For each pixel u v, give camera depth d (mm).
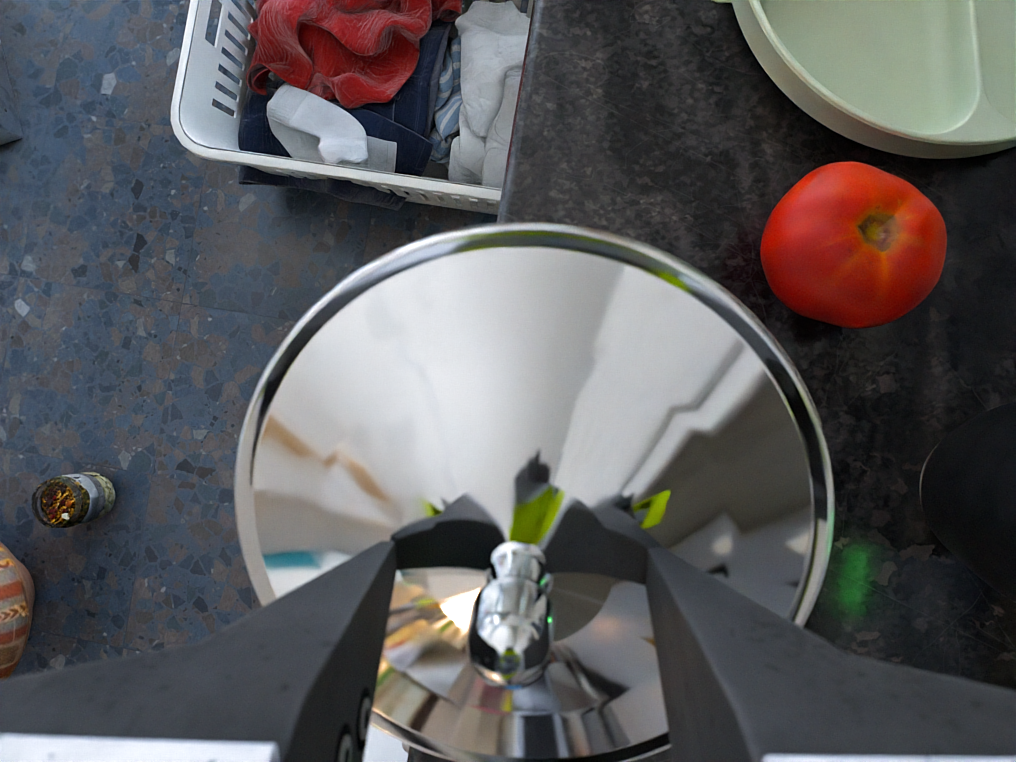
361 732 100
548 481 121
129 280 1260
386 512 129
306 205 1246
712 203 317
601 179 319
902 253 256
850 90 307
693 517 126
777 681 79
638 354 123
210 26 1264
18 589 1097
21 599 1097
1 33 1284
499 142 1062
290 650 86
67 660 1248
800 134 315
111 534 1250
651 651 134
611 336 123
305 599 101
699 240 316
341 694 90
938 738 69
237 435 1243
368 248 1239
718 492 127
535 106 322
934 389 310
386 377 128
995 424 251
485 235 124
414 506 126
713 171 317
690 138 318
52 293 1267
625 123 319
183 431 1248
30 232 1272
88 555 1251
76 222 1268
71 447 1258
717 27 318
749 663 83
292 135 1105
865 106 307
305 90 1105
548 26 322
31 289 1269
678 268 122
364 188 1132
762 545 132
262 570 146
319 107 1079
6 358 1268
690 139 318
